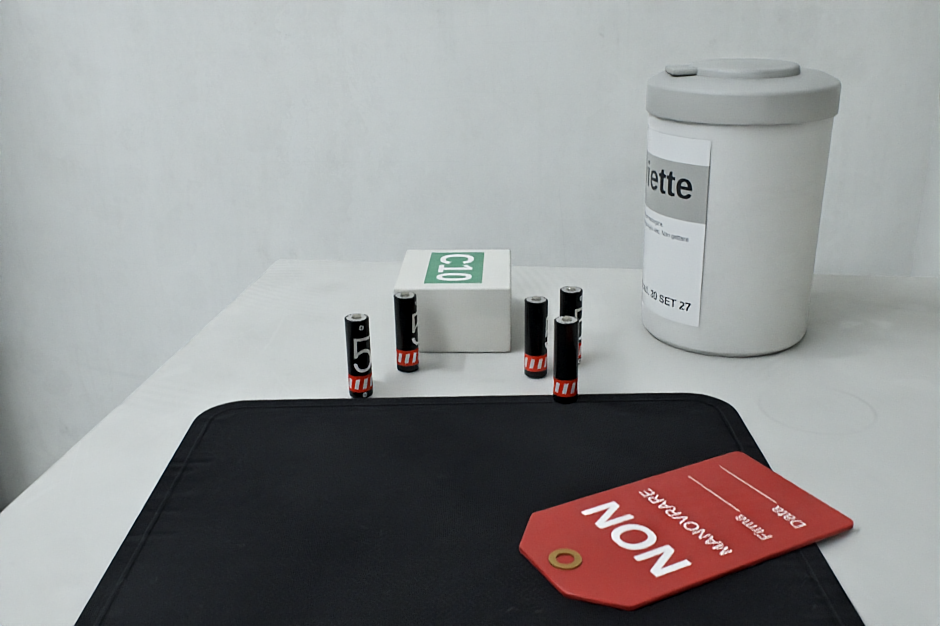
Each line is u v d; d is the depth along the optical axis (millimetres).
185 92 1174
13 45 1185
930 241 1062
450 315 616
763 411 541
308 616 376
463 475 474
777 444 505
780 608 376
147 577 401
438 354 625
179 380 593
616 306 703
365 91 1142
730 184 570
